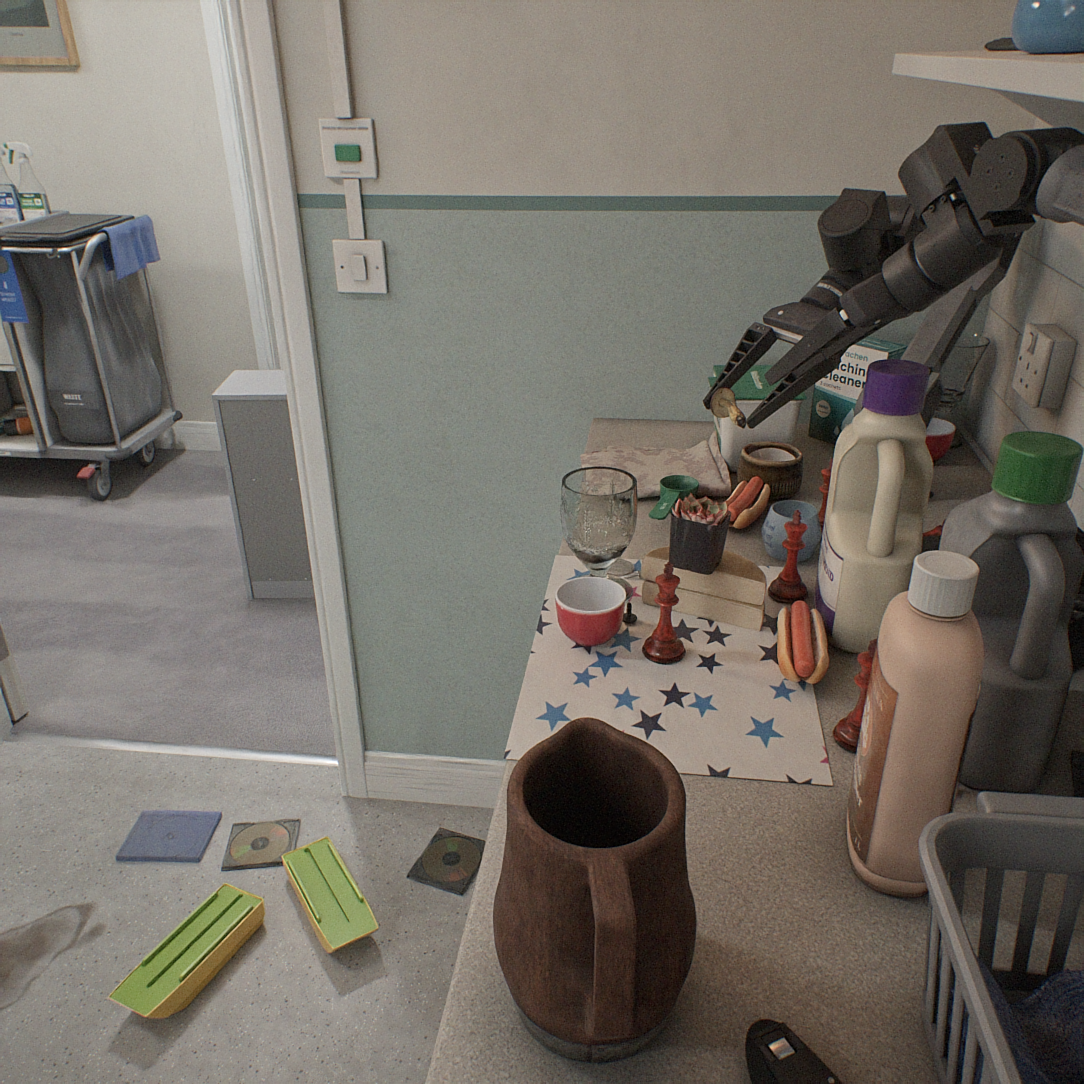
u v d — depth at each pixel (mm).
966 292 1322
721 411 1119
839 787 833
